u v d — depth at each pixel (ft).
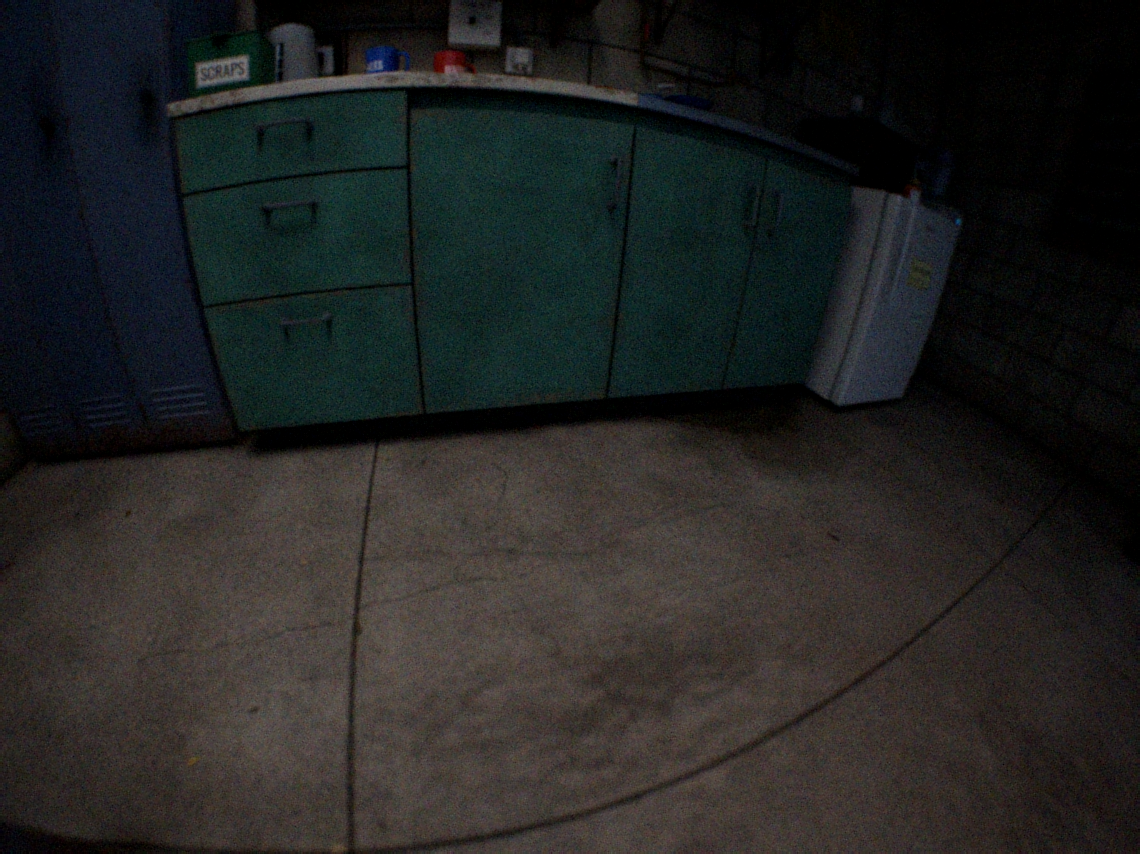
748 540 2.709
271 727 1.395
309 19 2.633
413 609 2.130
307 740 1.388
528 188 2.741
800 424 4.268
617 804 1.301
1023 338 4.234
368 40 2.929
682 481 3.302
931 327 5.977
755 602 2.236
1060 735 1.061
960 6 3.511
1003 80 3.414
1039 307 3.893
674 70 3.783
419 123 2.314
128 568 1.935
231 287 2.453
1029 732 1.140
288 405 3.035
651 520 2.889
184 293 2.523
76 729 1.026
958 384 5.546
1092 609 1.663
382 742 1.457
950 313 5.534
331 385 3.068
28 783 0.749
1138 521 2.422
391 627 2.009
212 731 1.287
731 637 2.031
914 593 2.156
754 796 1.265
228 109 1.856
